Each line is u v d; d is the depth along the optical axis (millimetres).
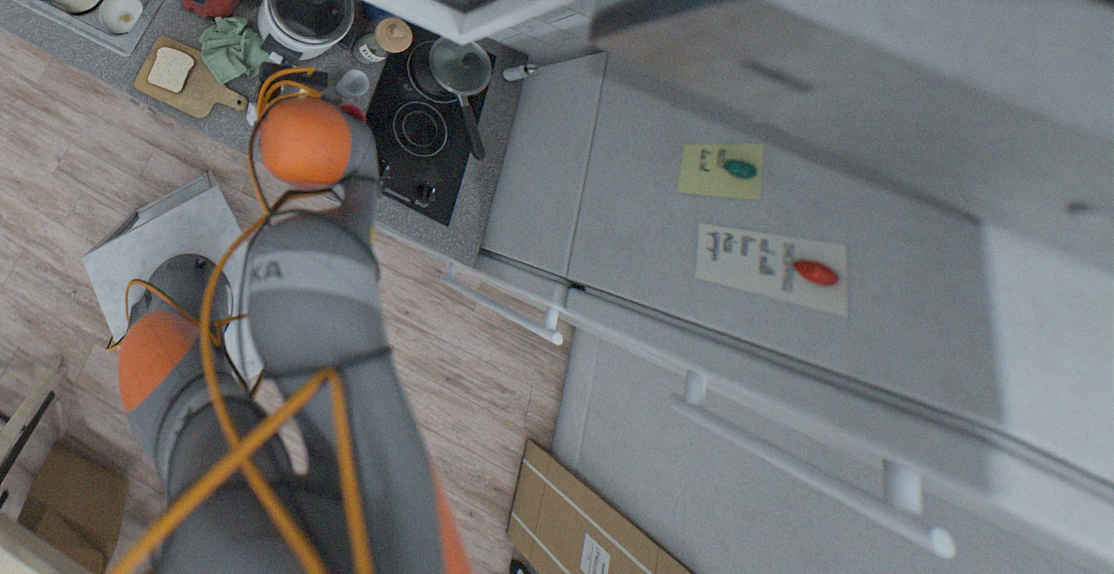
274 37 877
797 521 907
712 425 447
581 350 1517
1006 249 324
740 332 441
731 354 440
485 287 1622
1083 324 306
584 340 1525
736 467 1032
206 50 973
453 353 1545
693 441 1130
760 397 406
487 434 1461
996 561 694
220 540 212
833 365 372
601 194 674
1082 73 191
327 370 273
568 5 784
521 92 990
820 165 443
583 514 1218
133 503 1376
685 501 1087
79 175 1732
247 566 199
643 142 648
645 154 636
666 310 515
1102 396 290
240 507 229
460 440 1454
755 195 484
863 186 406
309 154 432
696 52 256
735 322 449
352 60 980
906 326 345
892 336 349
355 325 299
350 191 464
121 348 570
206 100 925
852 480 867
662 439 1193
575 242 678
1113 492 283
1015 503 273
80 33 983
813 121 260
